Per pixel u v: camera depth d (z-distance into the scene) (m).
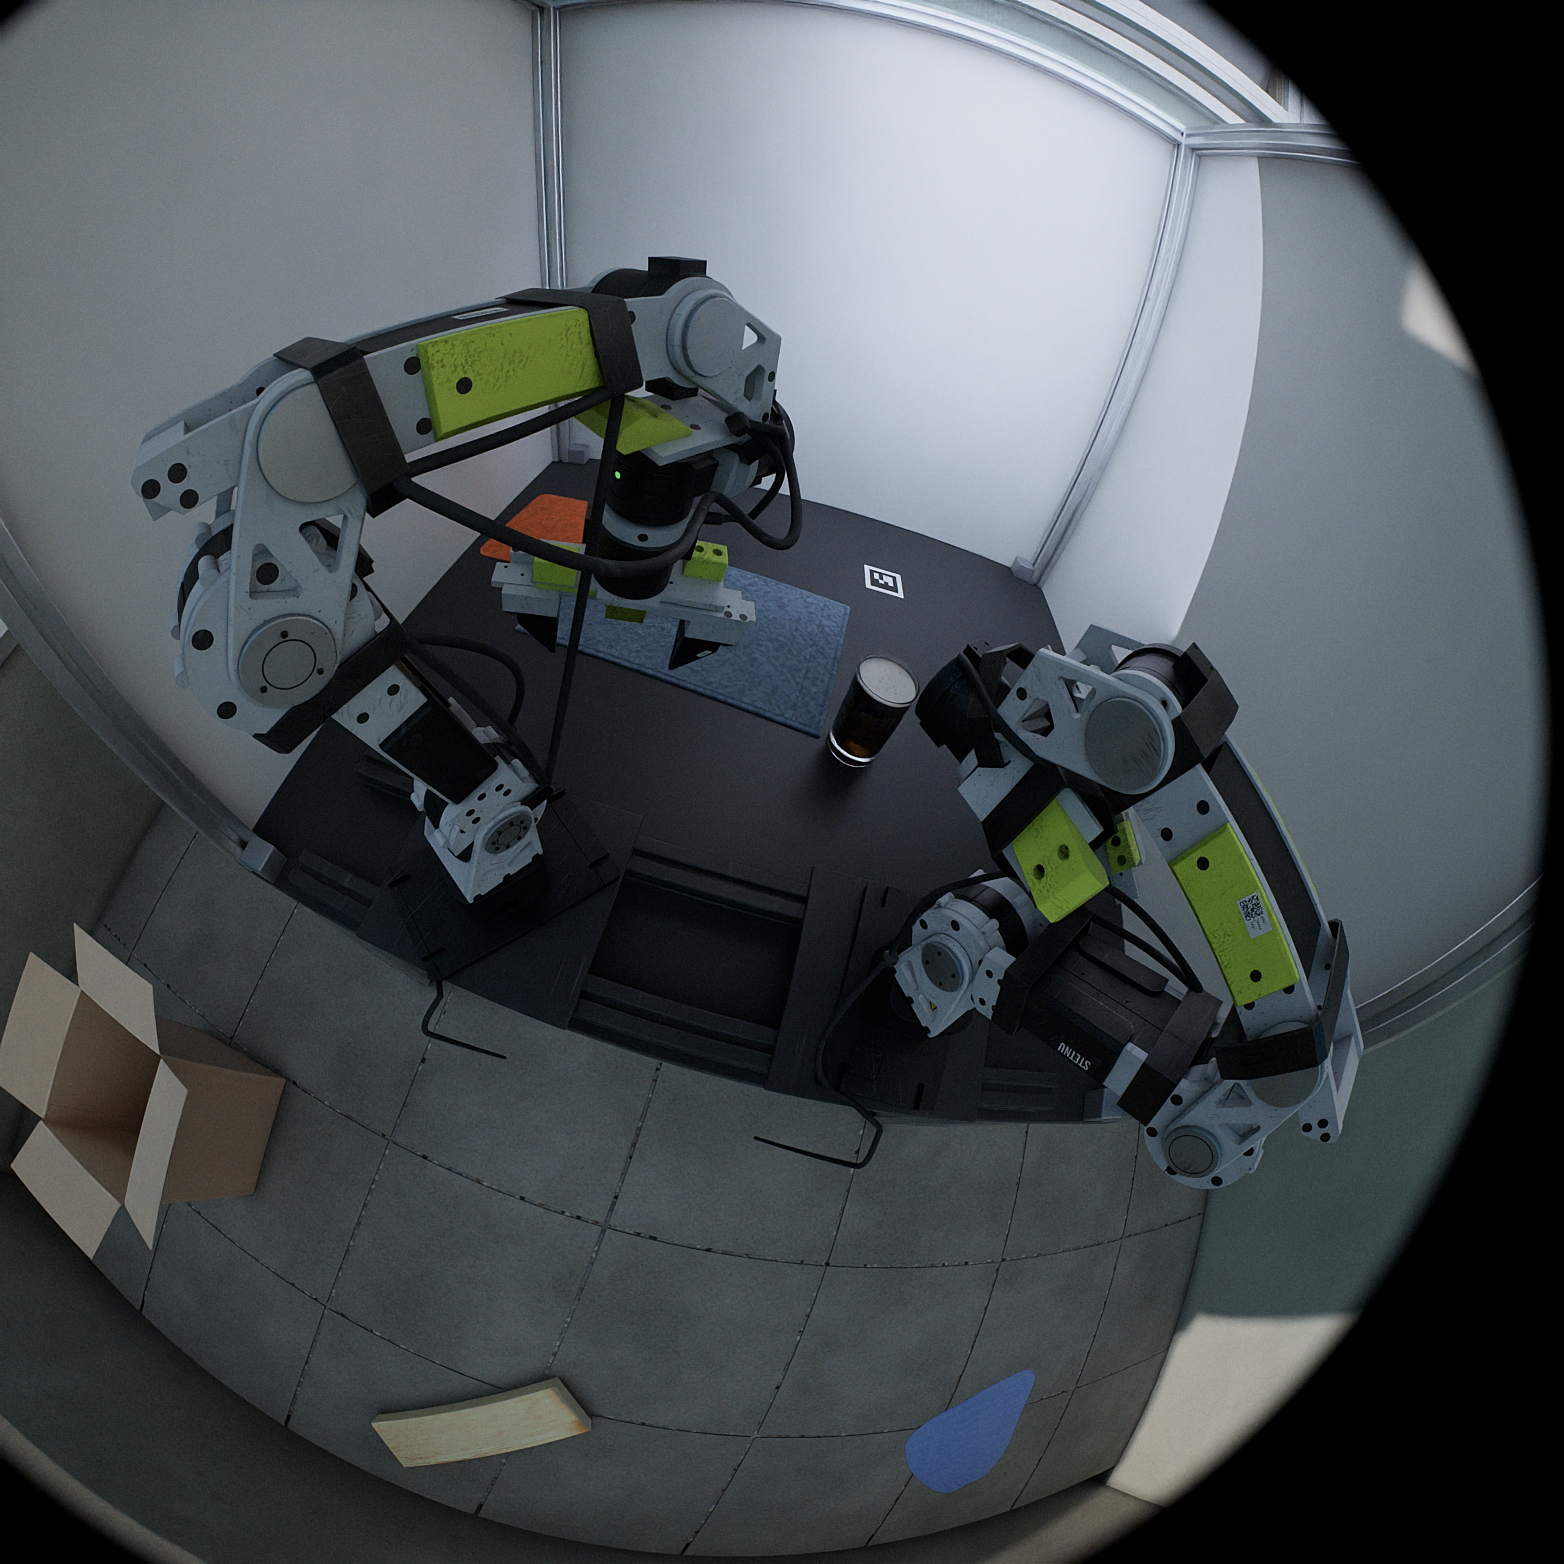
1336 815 0.168
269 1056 0.984
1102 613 0.676
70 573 0.278
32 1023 0.528
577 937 0.479
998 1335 0.494
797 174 0.528
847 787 0.627
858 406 0.844
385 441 0.147
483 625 0.796
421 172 0.415
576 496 1.031
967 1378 0.432
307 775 0.635
